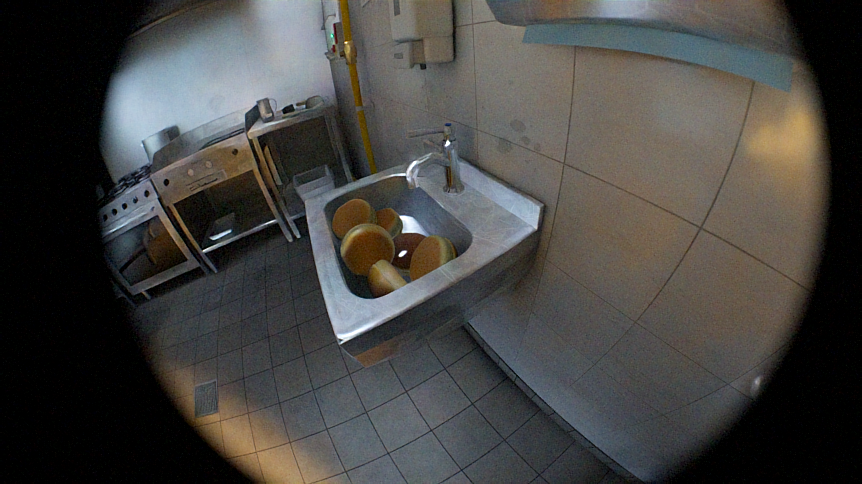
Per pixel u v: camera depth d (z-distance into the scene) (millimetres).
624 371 324
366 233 412
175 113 1124
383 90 857
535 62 309
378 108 980
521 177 417
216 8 1044
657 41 125
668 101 188
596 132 273
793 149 90
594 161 289
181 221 985
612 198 282
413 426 650
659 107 198
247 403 572
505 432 621
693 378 201
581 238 346
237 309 1019
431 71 537
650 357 271
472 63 415
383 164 1216
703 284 192
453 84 485
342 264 382
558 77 289
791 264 97
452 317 361
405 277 472
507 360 786
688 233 204
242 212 1555
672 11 95
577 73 265
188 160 933
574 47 253
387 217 543
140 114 875
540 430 610
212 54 1187
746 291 143
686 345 215
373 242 421
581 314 391
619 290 307
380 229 432
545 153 355
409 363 899
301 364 827
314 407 659
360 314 273
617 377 342
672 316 234
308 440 521
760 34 57
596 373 392
